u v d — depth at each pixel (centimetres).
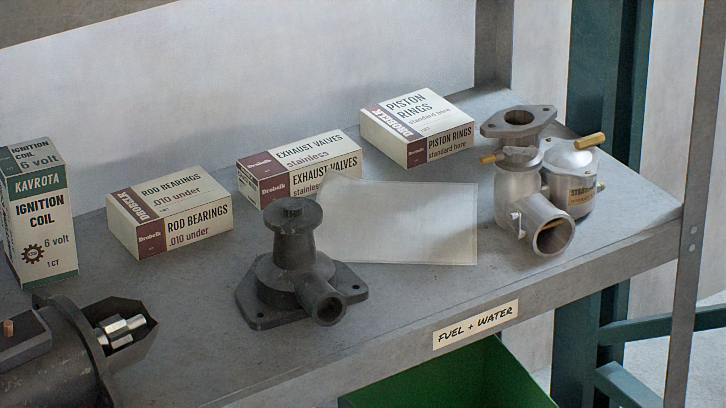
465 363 247.8
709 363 283.2
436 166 218.8
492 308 194.3
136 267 200.1
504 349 243.7
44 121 207.8
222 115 222.3
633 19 223.9
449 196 212.3
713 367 282.3
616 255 202.2
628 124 231.8
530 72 249.9
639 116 228.0
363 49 230.4
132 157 217.5
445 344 192.1
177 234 202.5
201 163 224.0
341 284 194.3
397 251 201.9
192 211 202.1
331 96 231.1
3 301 194.6
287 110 228.0
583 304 241.6
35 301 179.0
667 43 263.5
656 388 277.8
